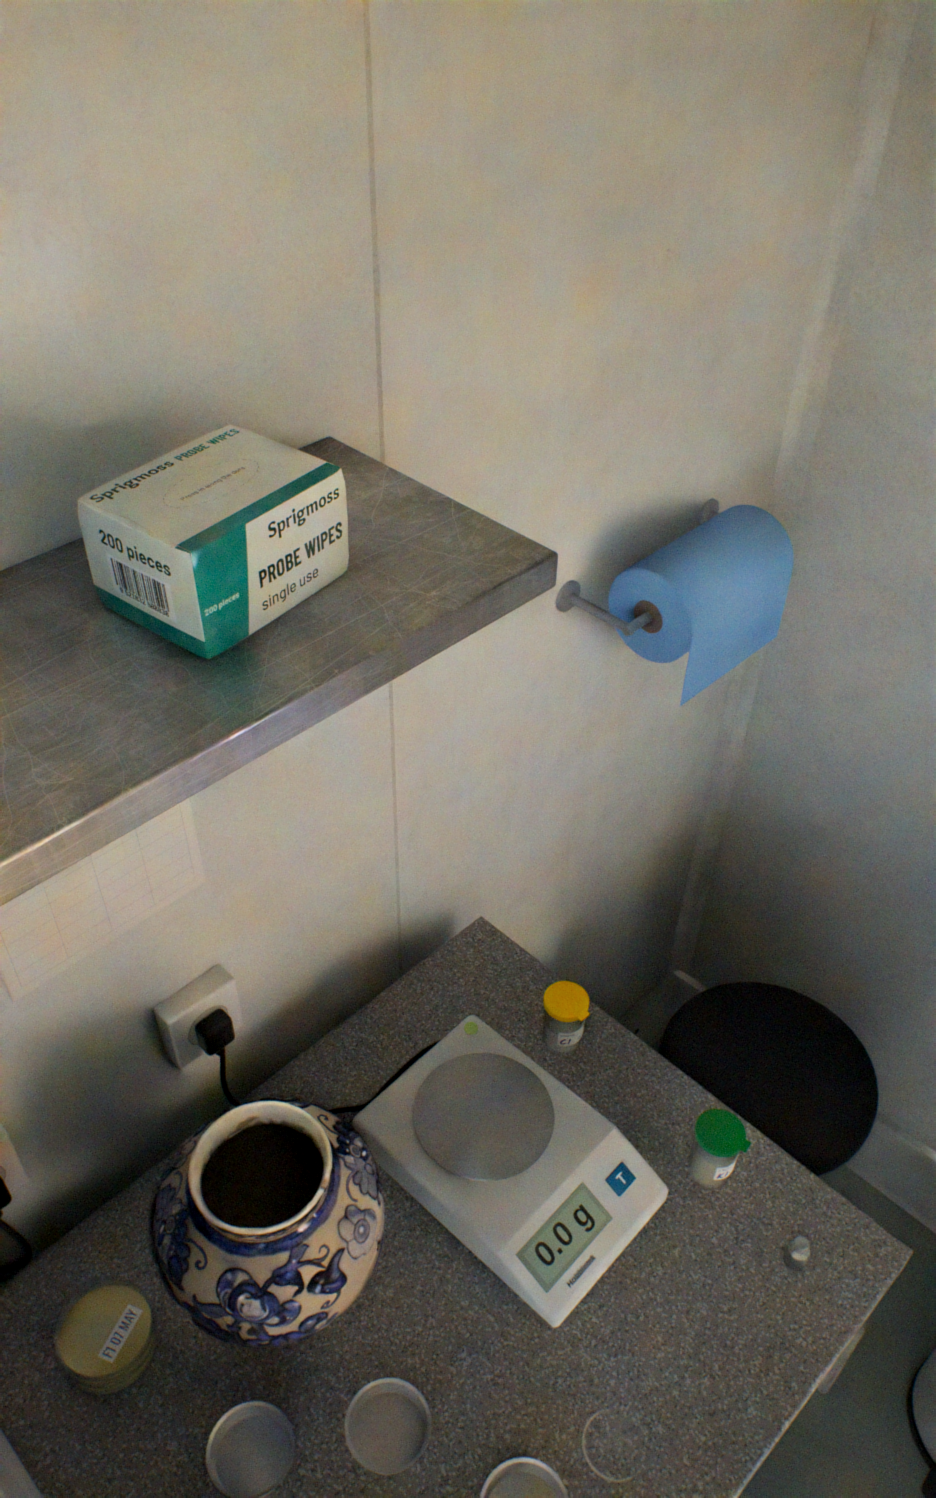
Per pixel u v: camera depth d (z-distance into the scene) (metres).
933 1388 1.781
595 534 1.332
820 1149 1.625
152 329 0.796
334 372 0.932
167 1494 0.996
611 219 1.082
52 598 0.775
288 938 1.288
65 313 0.746
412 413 1.019
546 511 1.240
